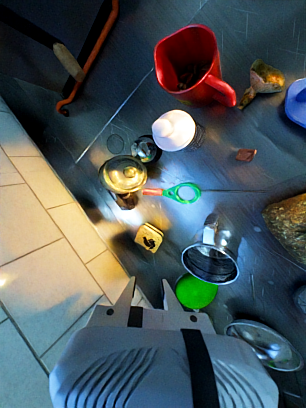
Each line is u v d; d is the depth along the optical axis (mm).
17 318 265
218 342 70
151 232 404
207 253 381
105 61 353
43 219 376
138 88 335
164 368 58
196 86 200
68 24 292
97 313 126
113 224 494
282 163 256
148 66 310
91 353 61
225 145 289
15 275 291
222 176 309
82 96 420
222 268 328
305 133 231
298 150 241
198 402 52
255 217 304
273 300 341
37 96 515
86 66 366
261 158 268
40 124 511
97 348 62
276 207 247
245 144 273
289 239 231
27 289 292
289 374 383
